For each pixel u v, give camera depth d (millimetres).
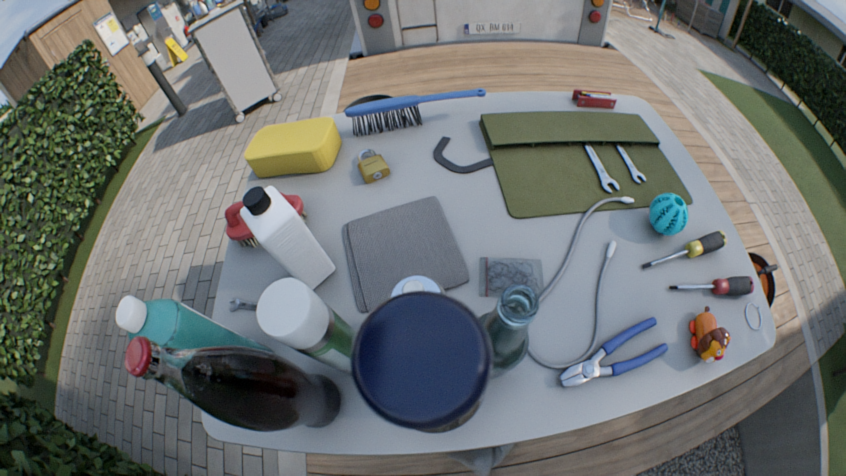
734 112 1590
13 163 832
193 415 1007
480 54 2070
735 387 758
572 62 1943
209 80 2816
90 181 1753
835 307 669
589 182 465
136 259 1505
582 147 507
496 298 396
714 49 2377
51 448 380
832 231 884
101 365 1158
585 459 796
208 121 2189
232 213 437
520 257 420
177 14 4418
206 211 1580
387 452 319
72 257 1723
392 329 112
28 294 1036
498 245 433
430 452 315
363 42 2204
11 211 886
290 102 2035
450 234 444
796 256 917
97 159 1759
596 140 493
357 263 439
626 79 1802
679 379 299
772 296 645
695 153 1371
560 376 324
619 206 435
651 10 3072
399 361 106
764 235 1034
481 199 476
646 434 785
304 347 235
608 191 446
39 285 1167
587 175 473
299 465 898
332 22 3034
